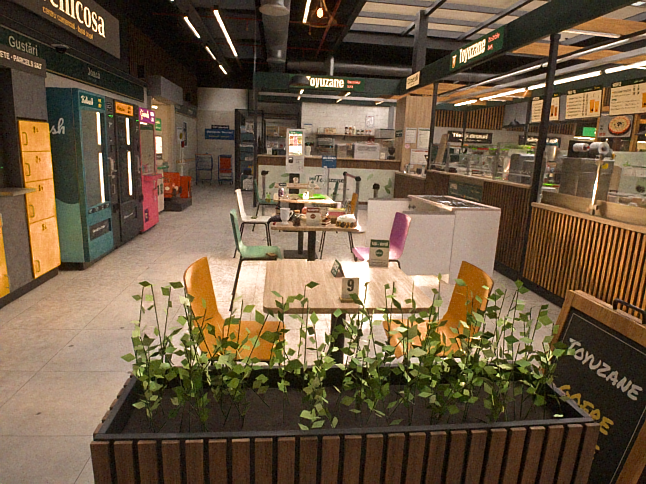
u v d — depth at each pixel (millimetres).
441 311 3721
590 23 4056
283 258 5265
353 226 3378
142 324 3189
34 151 3729
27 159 3594
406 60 13521
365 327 3321
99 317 3274
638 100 6042
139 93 8417
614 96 6490
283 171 9443
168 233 6417
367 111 11752
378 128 11887
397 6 9359
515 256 4675
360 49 13116
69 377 2422
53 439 1905
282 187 5523
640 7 8366
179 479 926
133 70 7982
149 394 966
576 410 1074
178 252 5334
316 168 9505
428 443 986
